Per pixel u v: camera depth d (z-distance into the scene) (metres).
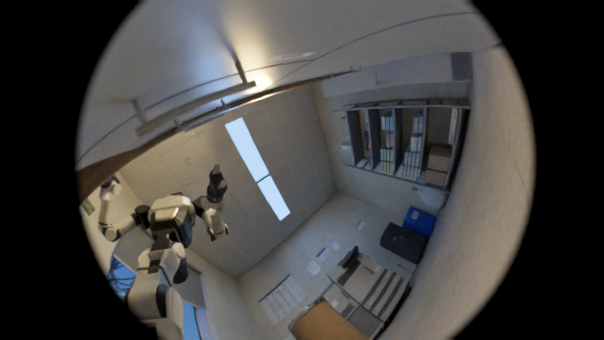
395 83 1.383
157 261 0.355
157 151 1.445
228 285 2.112
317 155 3.431
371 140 2.061
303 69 0.327
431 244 1.448
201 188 1.926
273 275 2.534
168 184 1.600
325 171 3.756
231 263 2.445
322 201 3.947
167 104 0.144
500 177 0.280
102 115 0.053
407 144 1.985
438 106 1.131
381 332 0.986
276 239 3.113
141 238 1.032
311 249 2.871
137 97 0.078
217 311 1.275
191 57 0.079
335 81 2.022
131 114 0.095
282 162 2.815
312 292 2.069
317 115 3.170
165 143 1.501
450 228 0.841
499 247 0.168
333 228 3.183
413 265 1.860
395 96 1.764
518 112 0.167
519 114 0.162
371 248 2.465
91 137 0.056
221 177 0.575
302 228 3.456
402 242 2.001
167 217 0.573
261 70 0.206
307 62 0.259
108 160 0.229
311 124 3.108
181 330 0.167
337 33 0.135
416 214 2.218
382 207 3.140
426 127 1.421
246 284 2.439
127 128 0.118
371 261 1.675
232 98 0.373
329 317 0.715
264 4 0.057
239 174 2.294
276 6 0.062
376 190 3.029
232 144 2.126
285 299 2.045
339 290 1.487
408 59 1.165
